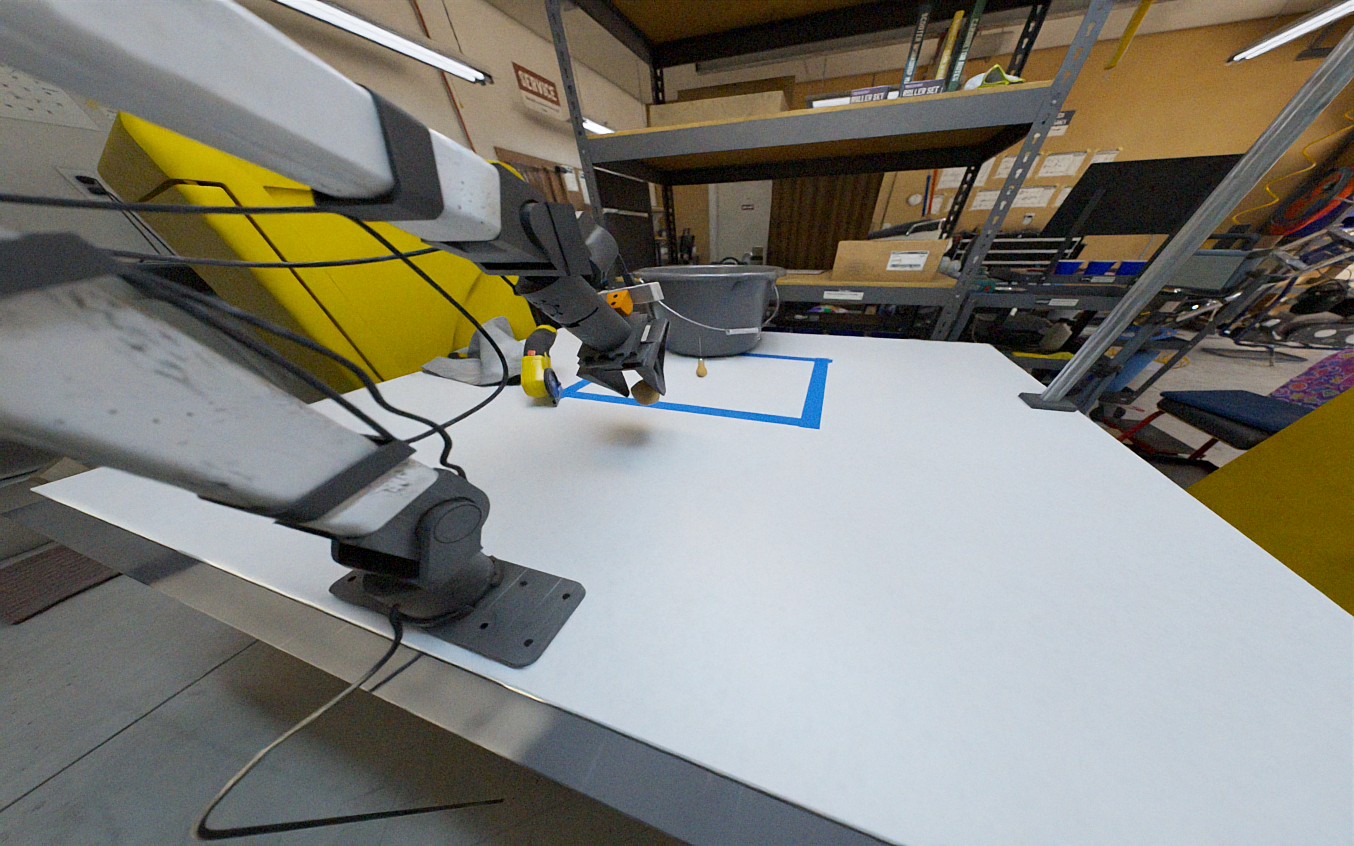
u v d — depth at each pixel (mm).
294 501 152
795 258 1639
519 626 245
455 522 216
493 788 603
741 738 194
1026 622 251
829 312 3768
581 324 334
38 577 1002
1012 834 162
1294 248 3154
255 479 141
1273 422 961
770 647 238
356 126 151
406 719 693
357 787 607
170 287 111
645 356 377
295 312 748
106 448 110
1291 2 2306
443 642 244
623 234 1413
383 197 174
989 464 427
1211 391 1158
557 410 583
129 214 1294
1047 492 379
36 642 840
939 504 364
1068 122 3043
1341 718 199
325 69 139
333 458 164
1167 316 955
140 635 852
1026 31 988
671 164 1364
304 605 273
